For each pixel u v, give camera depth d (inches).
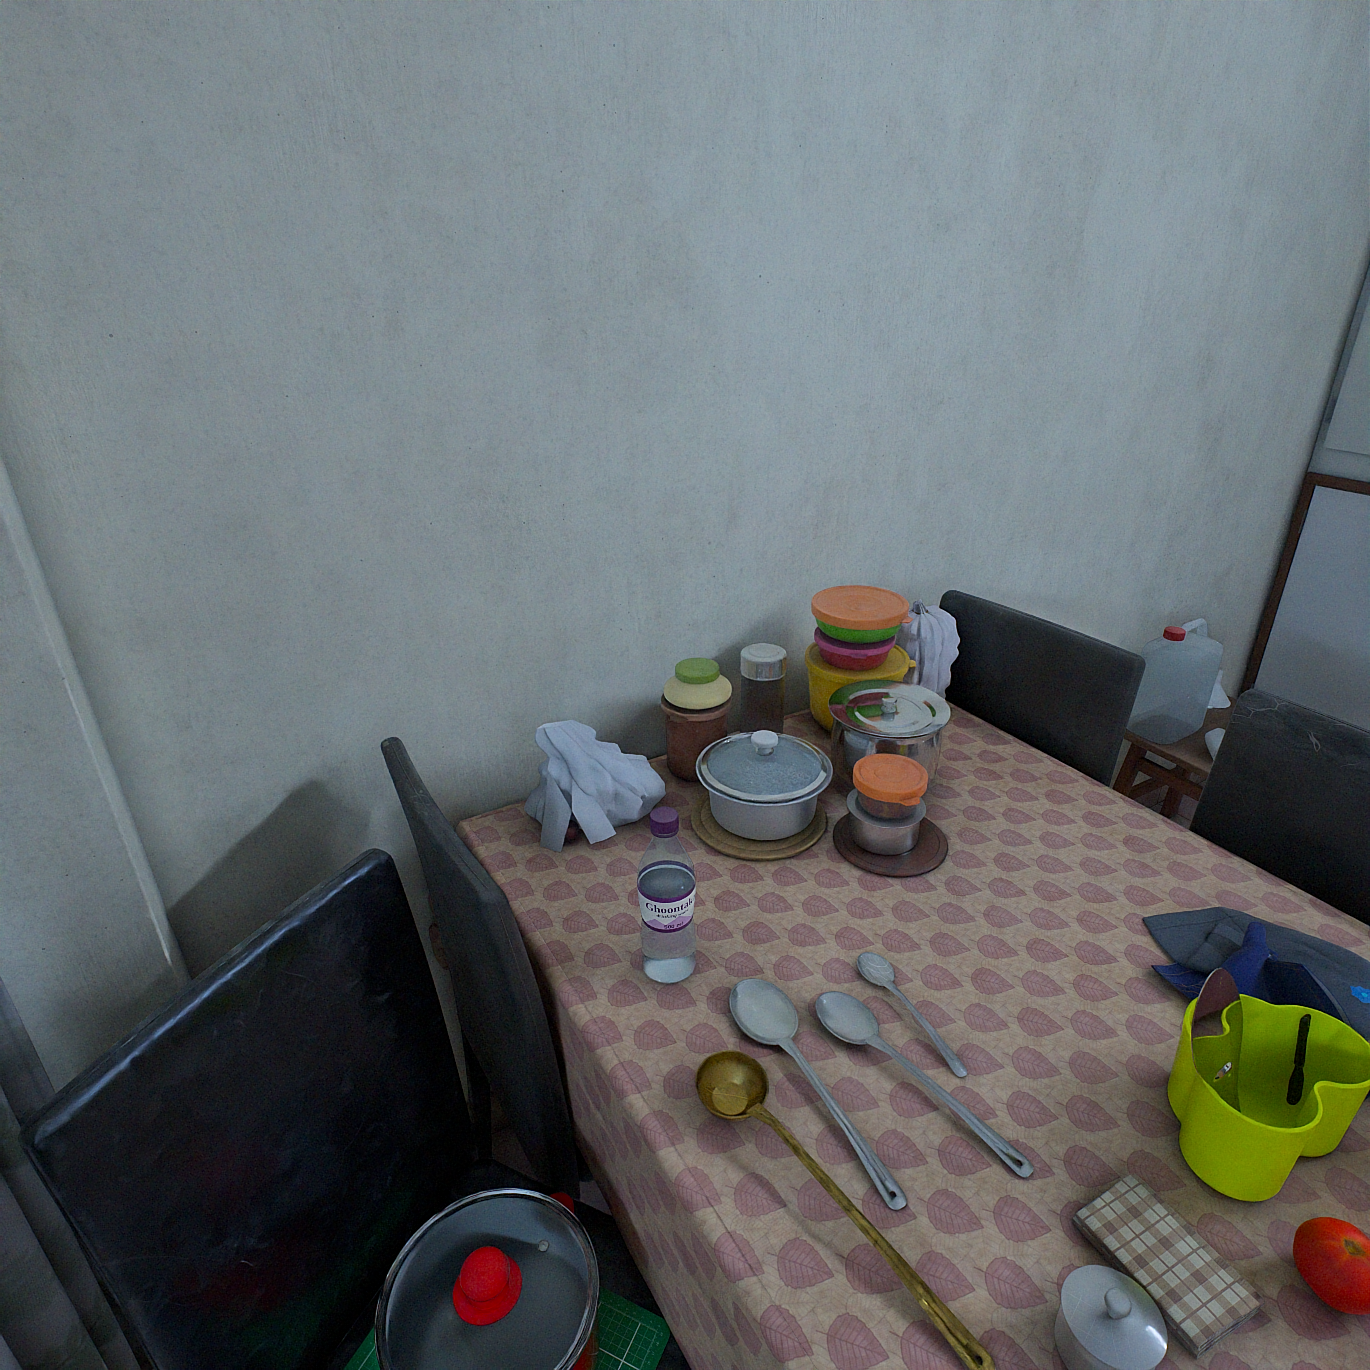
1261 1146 28.79
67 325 35.64
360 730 48.73
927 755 50.53
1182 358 73.82
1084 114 58.52
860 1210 30.44
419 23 37.86
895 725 50.63
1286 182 72.07
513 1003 38.24
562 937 42.69
